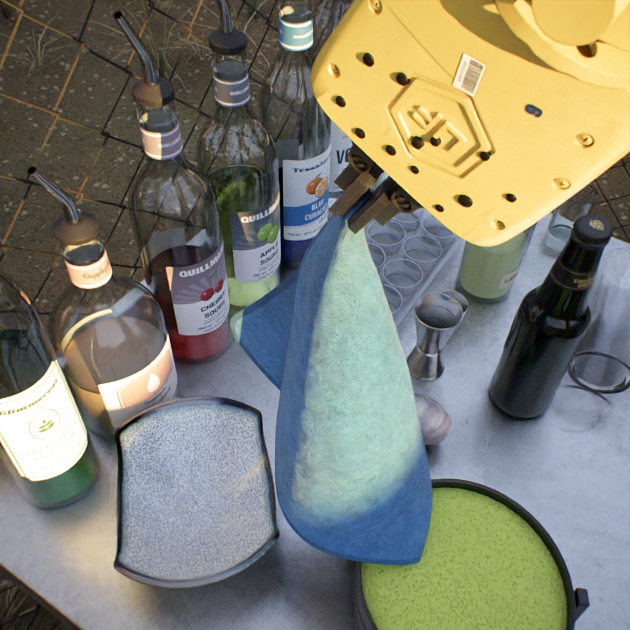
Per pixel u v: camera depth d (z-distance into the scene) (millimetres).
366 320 401
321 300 395
